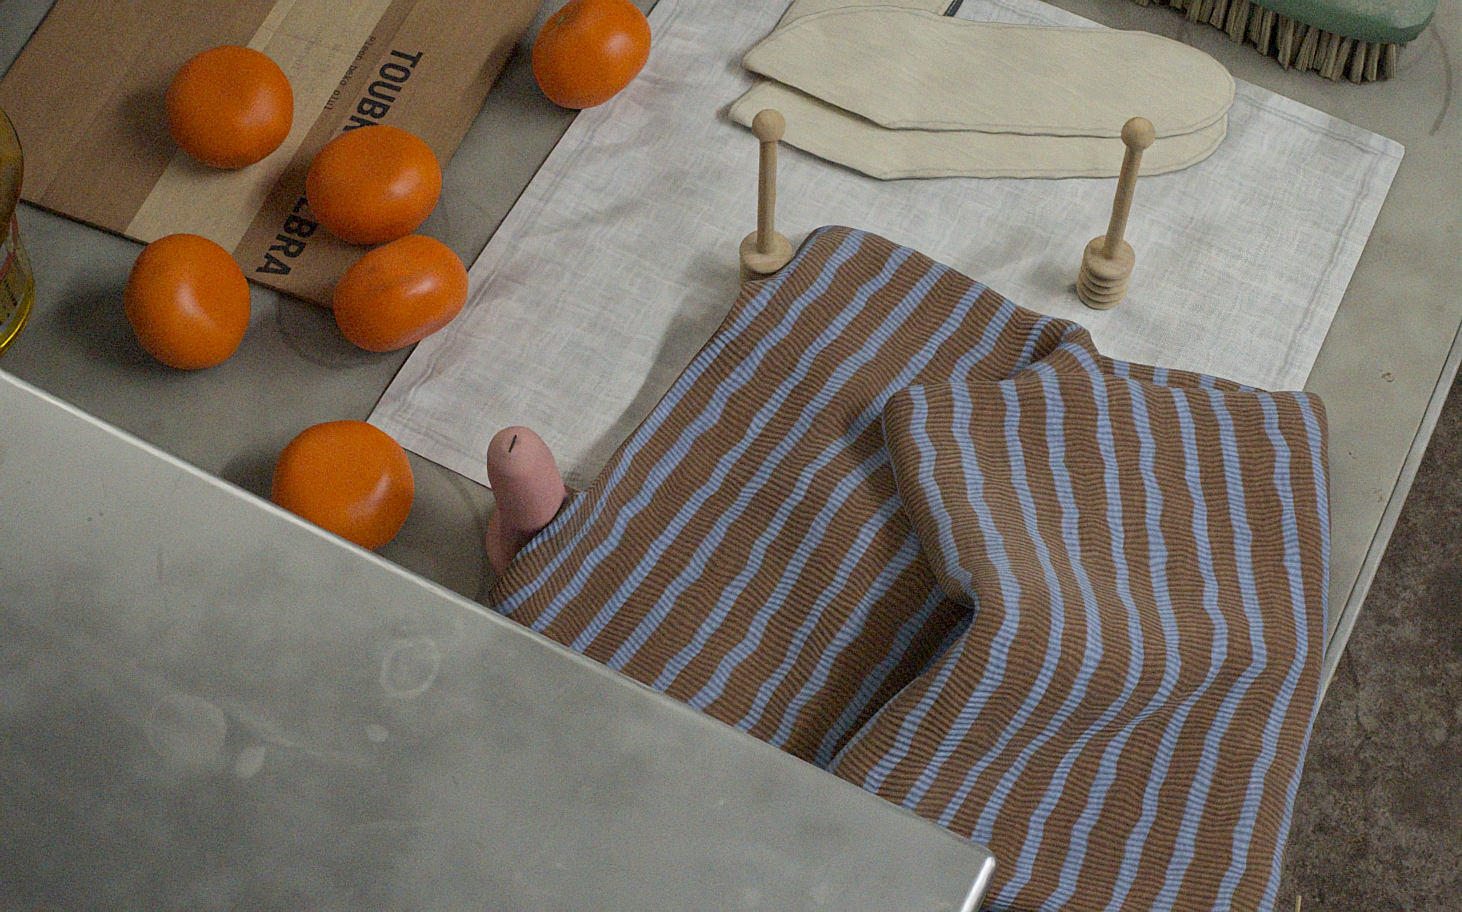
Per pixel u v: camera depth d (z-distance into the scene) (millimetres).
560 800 484
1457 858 1650
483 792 485
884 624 748
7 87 893
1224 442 780
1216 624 733
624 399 818
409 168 823
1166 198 862
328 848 479
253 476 806
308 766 488
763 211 792
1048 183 866
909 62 886
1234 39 902
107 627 505
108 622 506
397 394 820
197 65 848
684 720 493
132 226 857
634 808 483
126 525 518
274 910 472
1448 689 1719
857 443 794
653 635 765
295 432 815
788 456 794
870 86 877
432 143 875
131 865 477
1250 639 733
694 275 845
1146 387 789
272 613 507
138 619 506
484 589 783
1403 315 837
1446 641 1740
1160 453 773
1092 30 902
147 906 472
